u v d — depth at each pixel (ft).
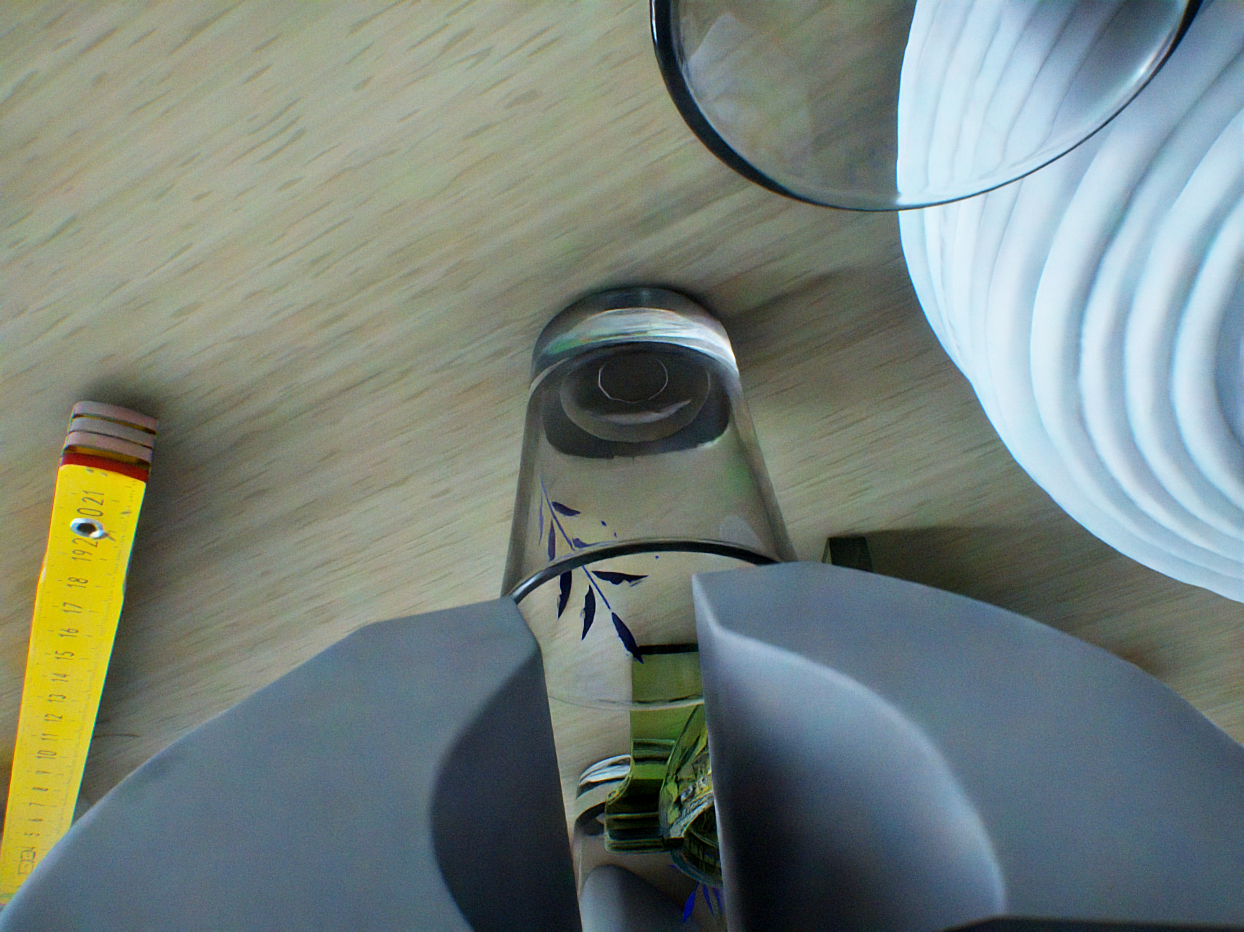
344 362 0.790
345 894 0.220
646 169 0.687
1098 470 0.621
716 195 0.705
